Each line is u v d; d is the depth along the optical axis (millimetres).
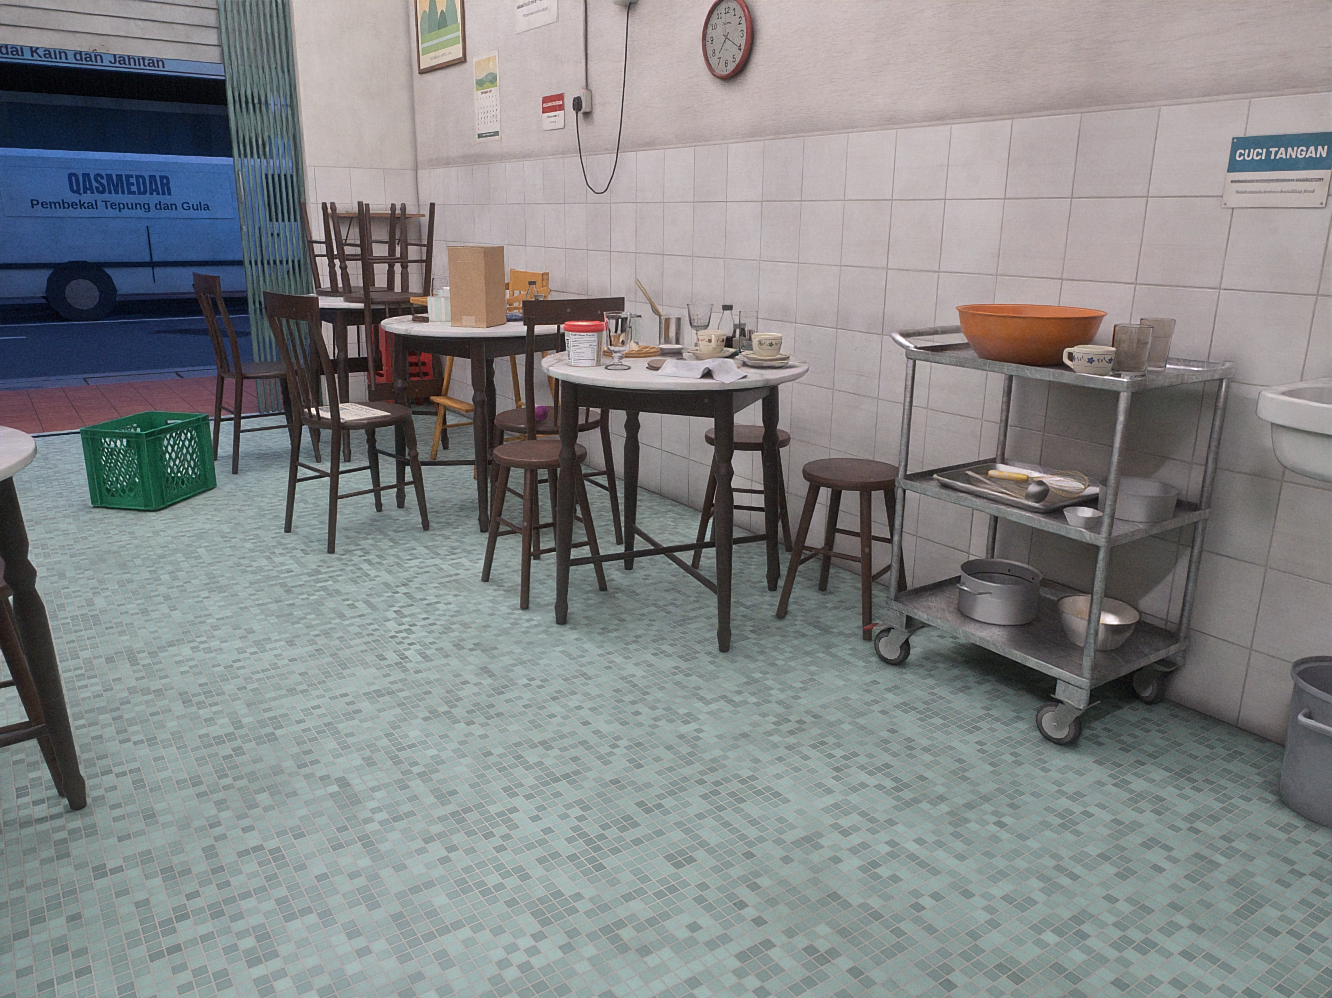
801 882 1767
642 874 1784
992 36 2601
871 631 2781
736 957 1586
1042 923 1671
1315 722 1886
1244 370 2199
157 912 1672
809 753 2195
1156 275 2330
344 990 1509
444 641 2751
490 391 4226
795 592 3143
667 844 1870
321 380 5928
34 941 1603
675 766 2137
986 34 2615
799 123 3230
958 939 1631
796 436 3456
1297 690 1972
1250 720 2302
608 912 1685
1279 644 2223
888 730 2298
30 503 4004
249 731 2261
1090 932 1651
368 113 5673
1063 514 2273
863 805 2002
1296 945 1627
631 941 1618
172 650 2674
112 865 1791
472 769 2116
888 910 1698
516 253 4993
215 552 3451
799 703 2421
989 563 2624
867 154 3004
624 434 4395
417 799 2005
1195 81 2201
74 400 6199
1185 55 2210
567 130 4426
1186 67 2212
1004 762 2168
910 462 3043
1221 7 2135
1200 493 2268
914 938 1632
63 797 1998
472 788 2046
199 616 2902
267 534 3651
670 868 1801
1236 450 2239
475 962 1569
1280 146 2072
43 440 5107
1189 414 2314
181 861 1805
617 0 3869
